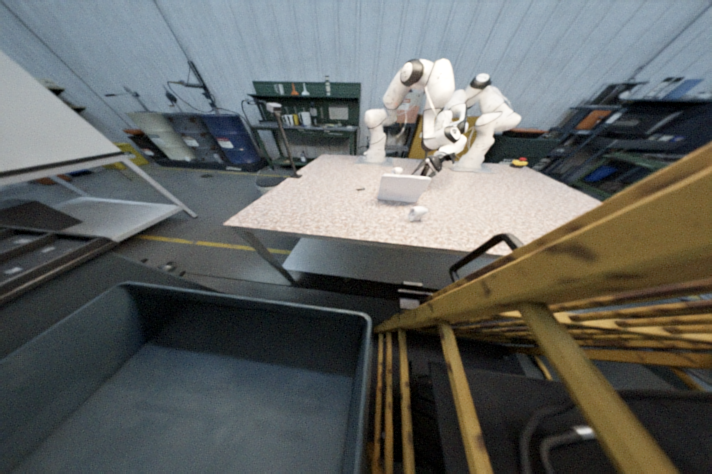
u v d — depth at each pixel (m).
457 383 0.212
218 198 2.220
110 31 2.194
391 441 0.446
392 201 0.775
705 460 0.252
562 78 2.040
